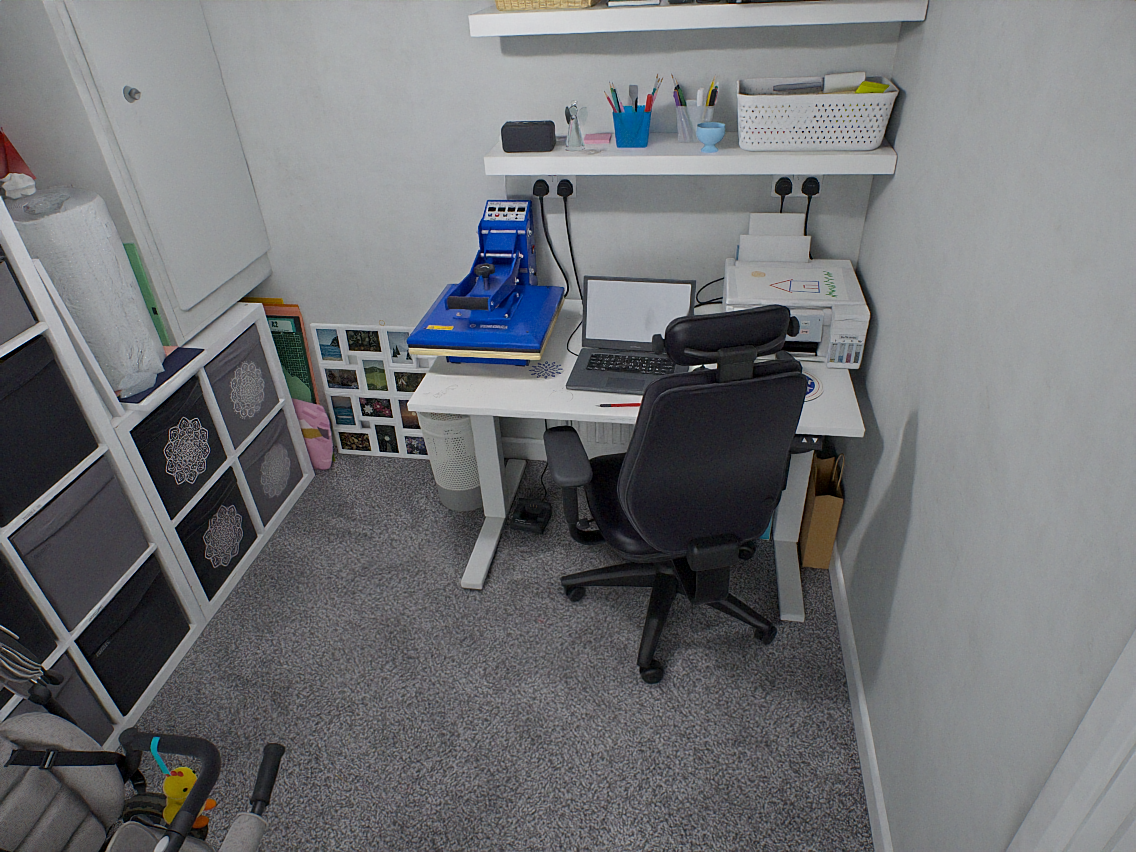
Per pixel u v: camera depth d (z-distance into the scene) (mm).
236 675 2173
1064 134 1009
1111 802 829
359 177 2440
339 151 2402
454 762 1911
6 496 1640
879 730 1747
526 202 2287
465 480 2637
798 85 1988
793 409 1544
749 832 1726
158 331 2192
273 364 2629
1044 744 966
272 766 1320
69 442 1796
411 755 1933
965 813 1211
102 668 1938
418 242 2536
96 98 1887
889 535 1759
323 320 2789
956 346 1380
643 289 2106
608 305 2143
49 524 1741
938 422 1456
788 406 1528
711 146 1979
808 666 2097
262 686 2136
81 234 1802
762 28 1994
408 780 1877
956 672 1286
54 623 1774
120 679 2001
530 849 1721
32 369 1672
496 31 1878
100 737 1950
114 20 1897
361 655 2211
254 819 1241
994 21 1286
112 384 1982
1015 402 1113
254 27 2229
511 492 2749
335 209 2521
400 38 2173
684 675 2094
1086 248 933
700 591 1811
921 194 1661
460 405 1999
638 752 1907
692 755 1893
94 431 1880
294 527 2707
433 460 2620
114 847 1235
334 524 2710
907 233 1756
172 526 2157
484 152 2319
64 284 1818
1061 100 1023
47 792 1337
